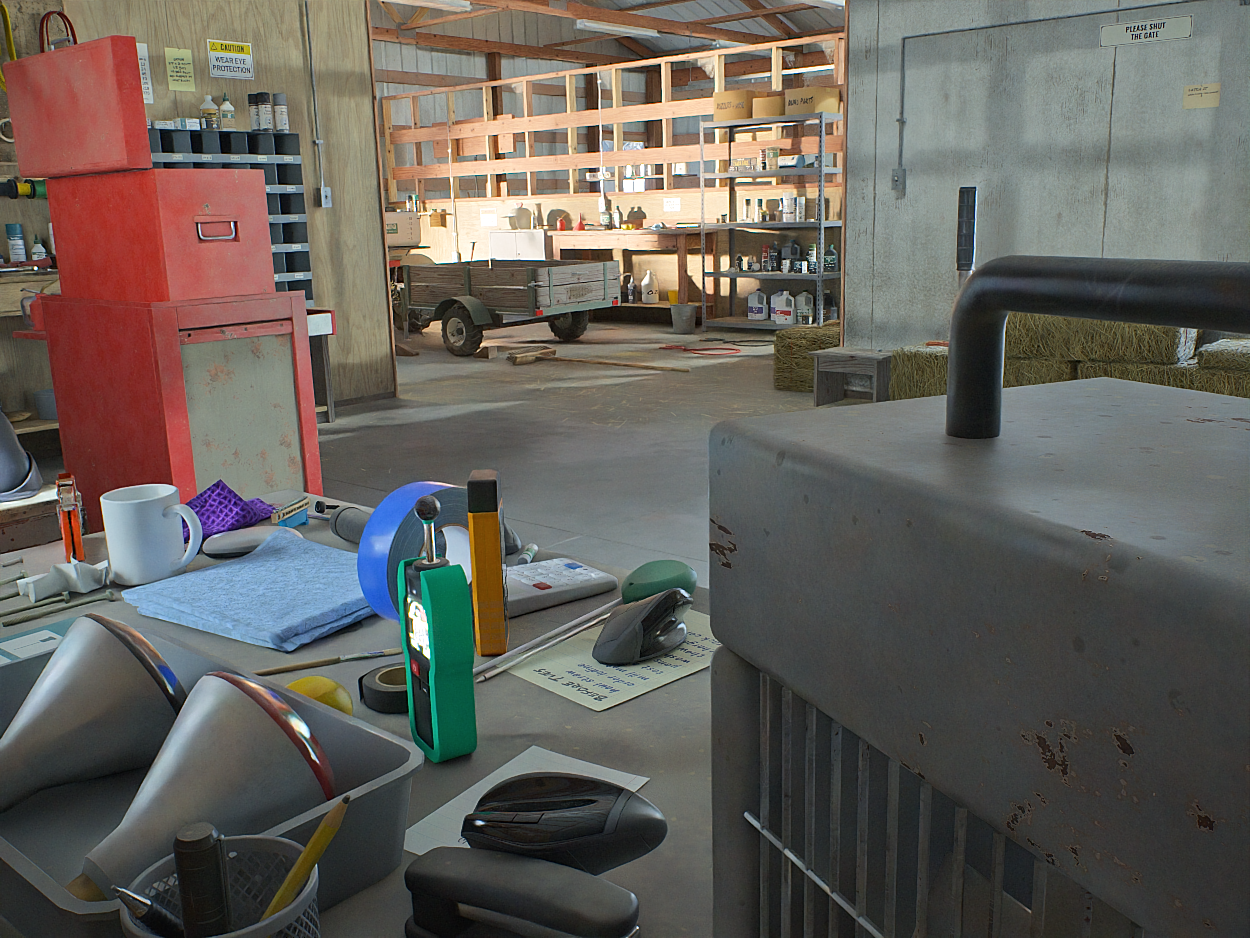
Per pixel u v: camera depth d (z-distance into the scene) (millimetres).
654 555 3652
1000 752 232
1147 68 5165
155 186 2964
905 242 6095
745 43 14157
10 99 3258
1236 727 180
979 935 348
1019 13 5486
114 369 3185
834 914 306
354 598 1100
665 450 5236
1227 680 181
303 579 1183
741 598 326
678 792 762
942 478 255
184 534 1365
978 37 5635
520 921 572
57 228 3382
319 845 476
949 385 299
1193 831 190
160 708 763
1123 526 214
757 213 9960
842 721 286
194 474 3132
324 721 737
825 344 6580
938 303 6038
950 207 5895
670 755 814
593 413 6247
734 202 10265
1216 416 316
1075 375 5266
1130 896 205
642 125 16742
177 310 3035
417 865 608
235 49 5926
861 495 266
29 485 1500
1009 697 228
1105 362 5083
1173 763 192
